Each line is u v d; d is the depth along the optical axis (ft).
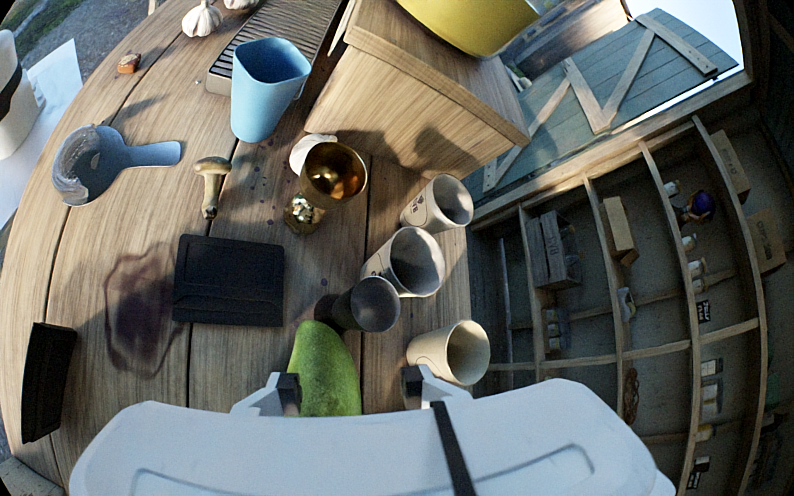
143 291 0.557
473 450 0.237
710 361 1.879
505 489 0.187
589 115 3.901
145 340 0.524
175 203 0.670
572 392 0.304
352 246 0.992
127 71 0.575
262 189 0.853
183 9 0.759
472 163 1.203
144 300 0.552
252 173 0.845
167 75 0.700
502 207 5.431
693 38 1.938
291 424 0.272
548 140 4.734
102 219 0.507
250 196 0.823
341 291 0.920
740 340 1.838
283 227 0.864
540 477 0.192
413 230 0.858
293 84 0.669
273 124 0.826
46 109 0.522
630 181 4.035
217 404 0.593
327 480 0.199
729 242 2.306
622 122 3.285
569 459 0.205
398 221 1.146
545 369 4.200
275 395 0.378
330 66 1.191
